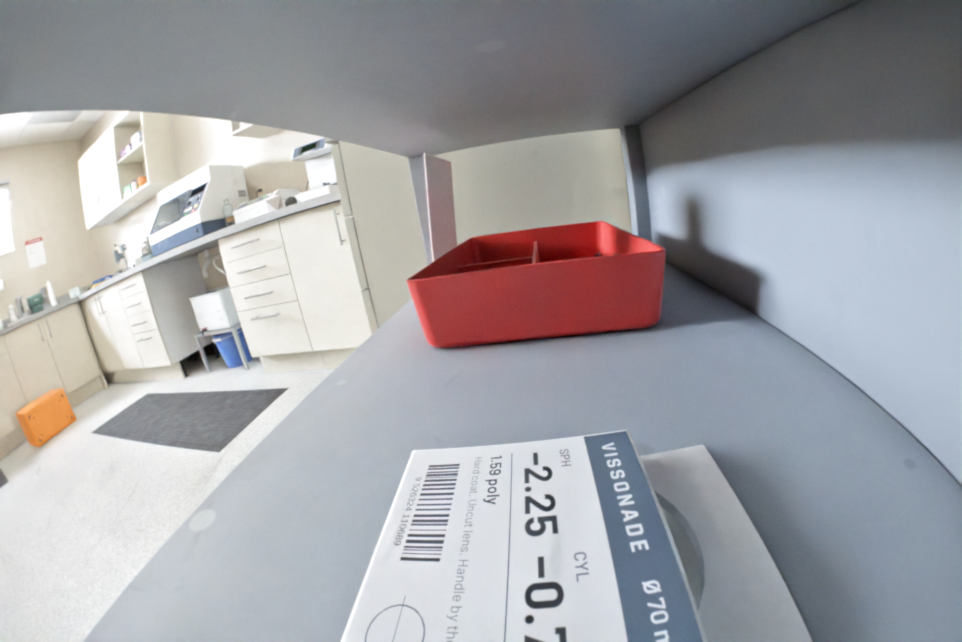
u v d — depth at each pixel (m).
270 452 0.152
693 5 0.093
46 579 0.504
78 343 2.161
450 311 0.226
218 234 1.724
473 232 0.577
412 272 0.614
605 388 0.161
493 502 0.092
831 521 0.063
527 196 0.545
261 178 2.214
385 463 0.136
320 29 0.095
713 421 0.121
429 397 0.182
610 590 0.060
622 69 0.180
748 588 0.057
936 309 0.060
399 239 0.598
